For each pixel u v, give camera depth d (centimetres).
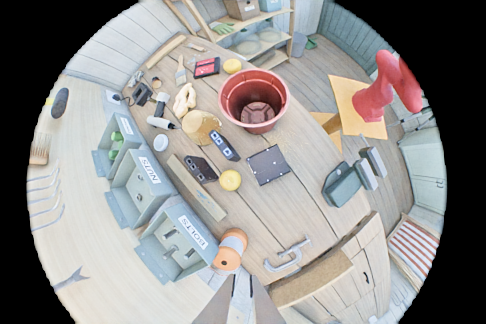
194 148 48.3
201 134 39.5
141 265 21.3
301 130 40.0
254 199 46.1
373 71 66.8
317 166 40.4
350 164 109.6
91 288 9.0
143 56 45.2
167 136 50.2
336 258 38.8
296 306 48.2
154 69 48.1
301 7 38.0
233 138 45.0
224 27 44.4
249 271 50.2
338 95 46.2
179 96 43.7
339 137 107.8
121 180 27.1
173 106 45.5
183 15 31.1
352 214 39.1
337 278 31.3
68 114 15.6
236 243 40.0
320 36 84.8
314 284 36.4
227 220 49.1
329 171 39.6
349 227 39.8
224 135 45.5
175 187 52.6
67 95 9.4
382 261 35.9
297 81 109.2
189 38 41.9
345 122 47.9
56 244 6.7
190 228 23.8
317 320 46.9
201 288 28.8
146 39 34.7
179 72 44.2
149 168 24.5
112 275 14.4
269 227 46.2
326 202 41.0
